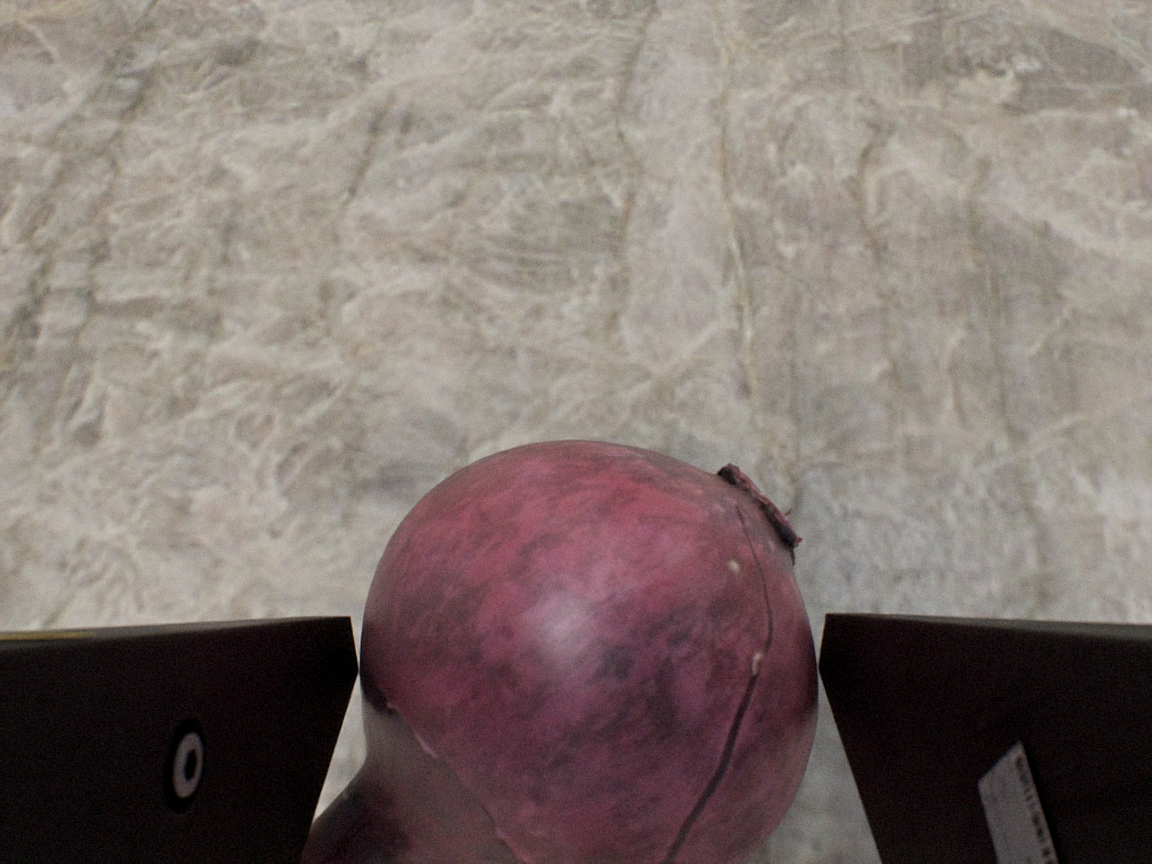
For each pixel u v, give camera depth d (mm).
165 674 79
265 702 103
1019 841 77
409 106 239
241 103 241
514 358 210
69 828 64
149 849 76
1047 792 72
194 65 246
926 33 243
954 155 228
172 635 80
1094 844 66
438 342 212
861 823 171
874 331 210
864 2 248
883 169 227
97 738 68
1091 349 206
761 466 198
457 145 233
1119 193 222
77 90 244
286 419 206
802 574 189
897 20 245
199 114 240
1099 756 65
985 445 198
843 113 234
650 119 235
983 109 233
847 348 208
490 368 209
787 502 195
